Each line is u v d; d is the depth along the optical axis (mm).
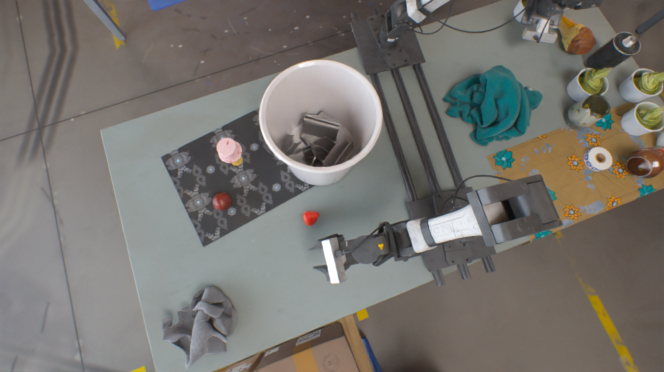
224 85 1960
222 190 985
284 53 2022
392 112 1063
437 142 1040
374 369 1528
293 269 935
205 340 834
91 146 1848
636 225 1799
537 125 1062
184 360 872
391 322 1650
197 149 1016
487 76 956
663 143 1018
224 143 894
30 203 1762
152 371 1574
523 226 536
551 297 1696
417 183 1006
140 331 1617
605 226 1794
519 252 1750
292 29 2066
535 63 1119
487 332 1648
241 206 974
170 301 907
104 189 1789
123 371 1572
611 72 1117
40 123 1876
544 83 1101
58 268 1682
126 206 970
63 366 1572
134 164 1002
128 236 949
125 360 1584
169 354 874
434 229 646
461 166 1022
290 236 958
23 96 1916
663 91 2010
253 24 2070
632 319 1677
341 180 1003
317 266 852
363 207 984
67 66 1970
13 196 1769
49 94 1922
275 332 893
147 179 992
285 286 923
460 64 1112
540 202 552
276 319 901
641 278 1729
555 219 546
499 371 1605
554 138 1051
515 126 993
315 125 943
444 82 1094
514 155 1034
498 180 1013
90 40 2017
